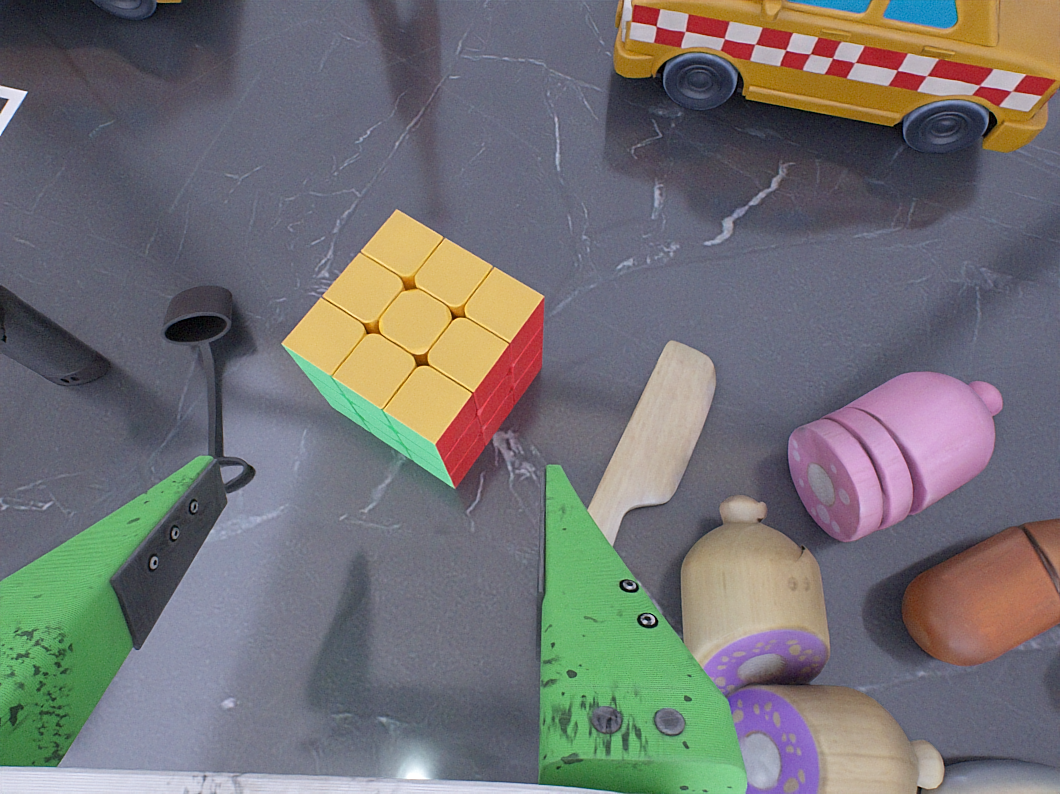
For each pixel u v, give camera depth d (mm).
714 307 276
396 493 250
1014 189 295
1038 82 256
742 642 201
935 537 246
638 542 245
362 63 316
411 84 313
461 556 243
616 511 242
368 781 89
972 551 225
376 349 208
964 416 218
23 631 117
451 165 298
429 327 210
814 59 269
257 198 292
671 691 108
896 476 213
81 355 250
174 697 228
